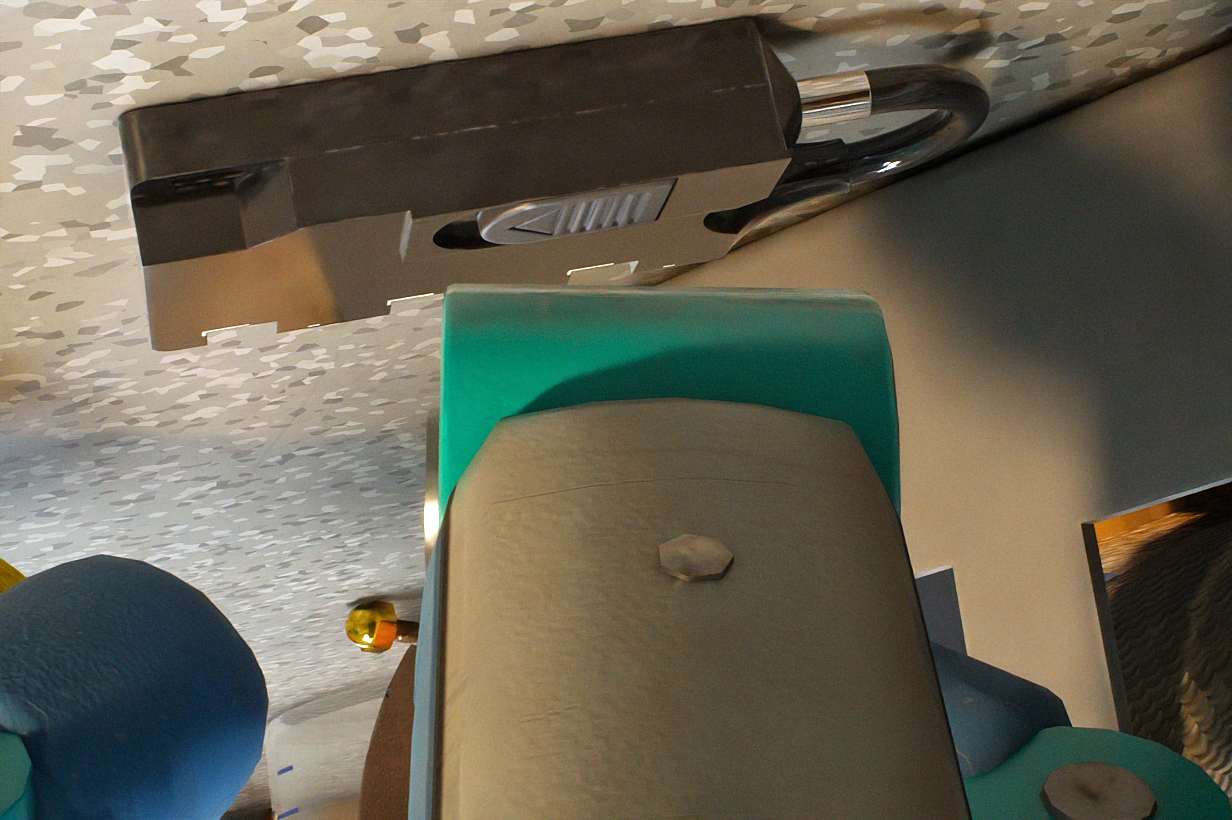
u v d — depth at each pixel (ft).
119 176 0.669
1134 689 0.785
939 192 0.802
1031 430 0.765
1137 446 0.741
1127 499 0.740
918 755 0.219
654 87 0.643
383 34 0.612
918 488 0.787
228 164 0.623
